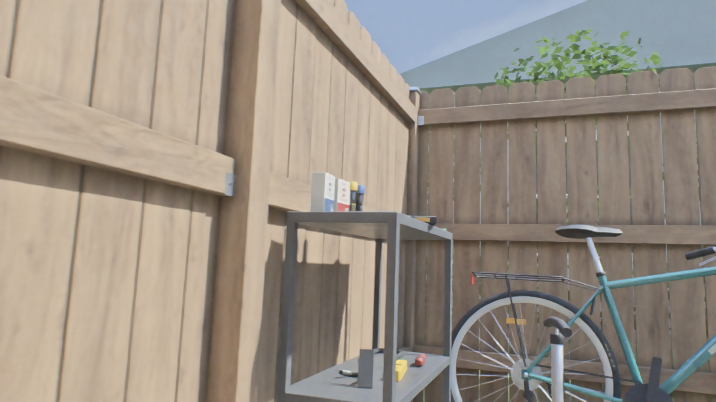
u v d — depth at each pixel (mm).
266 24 1275
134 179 973
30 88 737
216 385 1156
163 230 1045
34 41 787
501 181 2772
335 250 1889
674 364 2379
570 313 2096
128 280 956
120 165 891
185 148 1052
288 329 1282
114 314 924
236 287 1173
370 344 2242
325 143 1816
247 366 1176
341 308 1935
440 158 2910
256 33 1253
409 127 2911
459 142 2883
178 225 1088
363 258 2172
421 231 1493
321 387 1322
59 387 823
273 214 1465
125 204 951
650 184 2518
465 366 2666
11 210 750
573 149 2666
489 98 2858
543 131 2731
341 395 1249
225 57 1256
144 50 1001
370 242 2260
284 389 1263
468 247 2785
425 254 2864
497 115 2789
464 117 2852
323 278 1786
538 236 2629
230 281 1181
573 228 2143
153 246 1018
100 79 901
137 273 980
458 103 2917
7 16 748
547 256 2638
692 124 2490
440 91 2965
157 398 1023
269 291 1439
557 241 2595
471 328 2720
